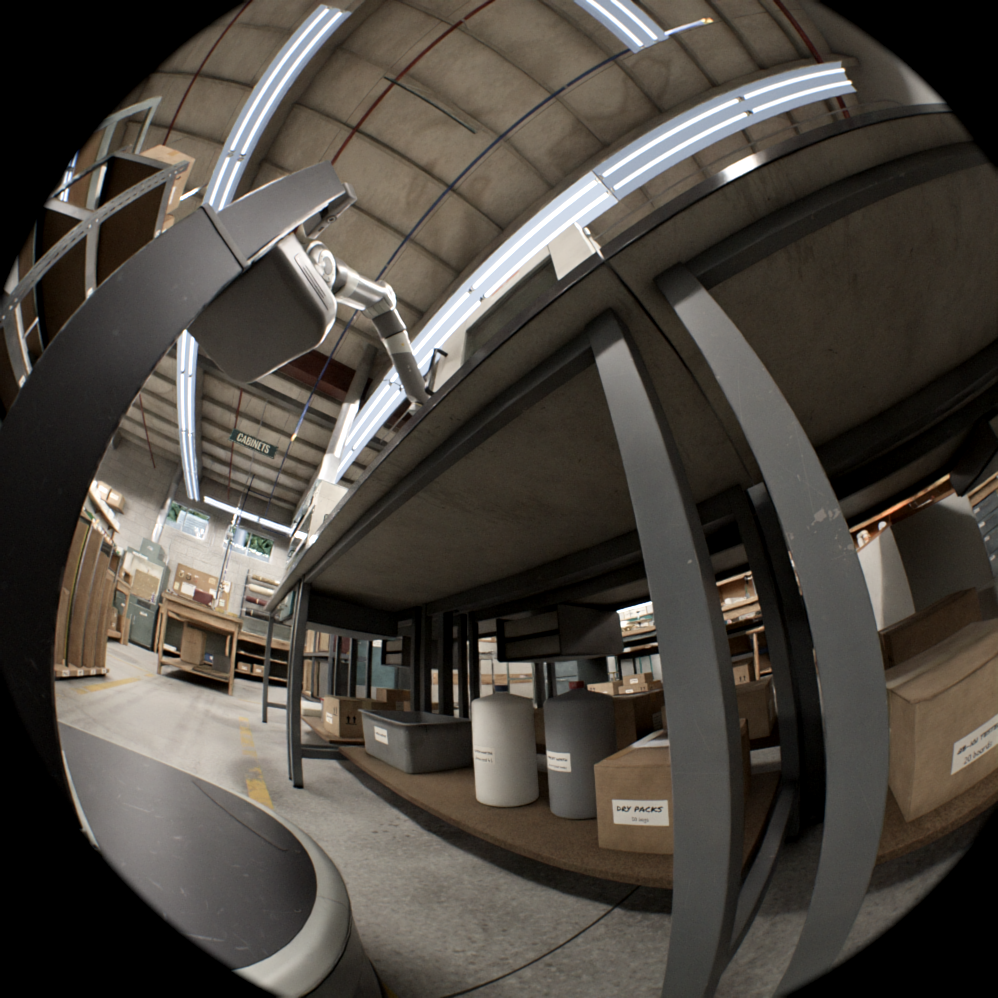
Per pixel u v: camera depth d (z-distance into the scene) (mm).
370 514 723
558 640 1456
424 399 1061
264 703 1672
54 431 67
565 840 378
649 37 626
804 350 399
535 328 389
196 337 397
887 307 292
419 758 800
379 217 2249
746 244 251
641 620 3811
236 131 724
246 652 4656
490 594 1248
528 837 398
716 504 774
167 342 188
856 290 288
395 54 919
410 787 641
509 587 1190
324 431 4609
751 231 249
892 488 867
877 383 435
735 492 742
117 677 836
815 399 491
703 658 181
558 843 369
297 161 1535
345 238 2346
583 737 550
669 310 366
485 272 2183
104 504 1970
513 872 449
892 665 520
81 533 695
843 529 144
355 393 3014
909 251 195
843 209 176
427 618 1513
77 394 89
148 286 145
